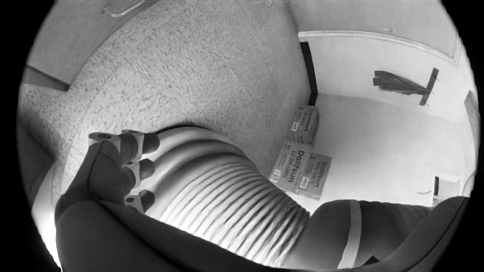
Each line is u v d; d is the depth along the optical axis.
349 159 1.196
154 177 0.263
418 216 0.086
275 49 0.920
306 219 0.257
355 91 1.424
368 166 1.052
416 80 0.693
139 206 0.106
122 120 0.315
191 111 0.515
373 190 0.911
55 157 0.119
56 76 0.067
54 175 0.106
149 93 0.373
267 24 0.793
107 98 0.264
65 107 0.148
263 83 0.867
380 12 0.546
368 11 0.626
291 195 1.299
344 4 0.720
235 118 0.720
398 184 0.772
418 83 0.690
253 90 0.798
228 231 0.208
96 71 0.215
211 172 0.315
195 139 0.411
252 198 0.273
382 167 0.959
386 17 0.539
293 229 0.228
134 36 0.277
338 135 1.386
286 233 0.208
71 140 0.175
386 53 0.789
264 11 0.741
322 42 1.156
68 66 0.097
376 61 0.939
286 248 0.182
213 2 0.453
